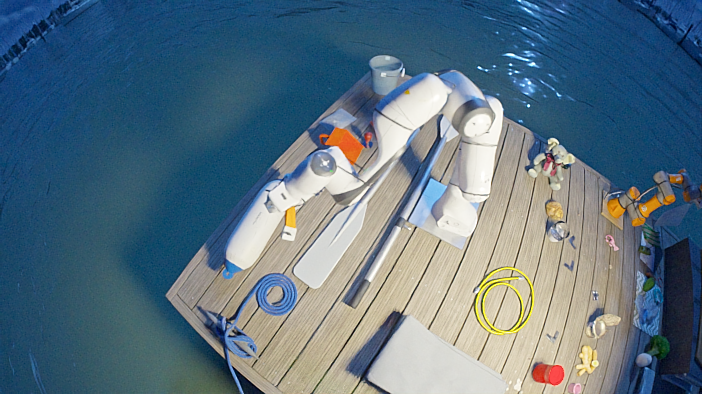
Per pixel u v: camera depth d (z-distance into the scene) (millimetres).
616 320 694
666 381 558
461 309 926
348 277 1008
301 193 655
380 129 577
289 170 1270
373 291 979
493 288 957
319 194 1194
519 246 1054
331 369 838
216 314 935
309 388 803
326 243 1063
